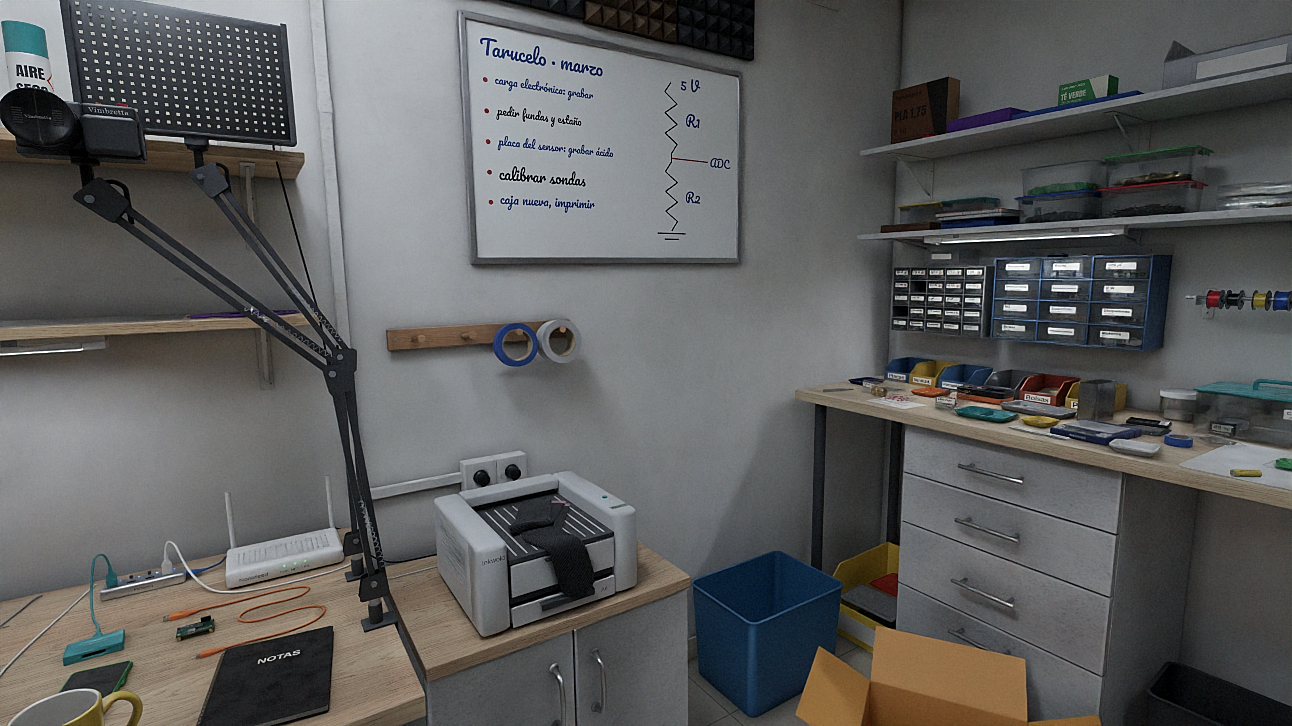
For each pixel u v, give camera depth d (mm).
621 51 1711
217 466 1310
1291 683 1614
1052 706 1578
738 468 2151
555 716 1281
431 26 1447
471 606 1223
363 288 1428
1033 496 1573
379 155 1416
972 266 2078
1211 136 1653
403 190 1452
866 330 2454
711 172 1934
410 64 1431
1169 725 1461
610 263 1780
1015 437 1567
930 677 1622
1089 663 1497
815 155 2190
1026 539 1597
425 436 1544
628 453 1888
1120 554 1449
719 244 1983
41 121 706
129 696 751
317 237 1365
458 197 1524
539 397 1704
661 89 1800
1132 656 1572
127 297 1199
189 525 1294
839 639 2214
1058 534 1531
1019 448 1561
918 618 1886
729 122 1951
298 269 1352
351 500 1179
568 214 1682
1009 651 1657
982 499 1685
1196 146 1506
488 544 1178
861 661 2089
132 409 1222
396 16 1404
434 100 1468
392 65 1410
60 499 1177
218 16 988
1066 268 1841
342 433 974
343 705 842
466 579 1236
